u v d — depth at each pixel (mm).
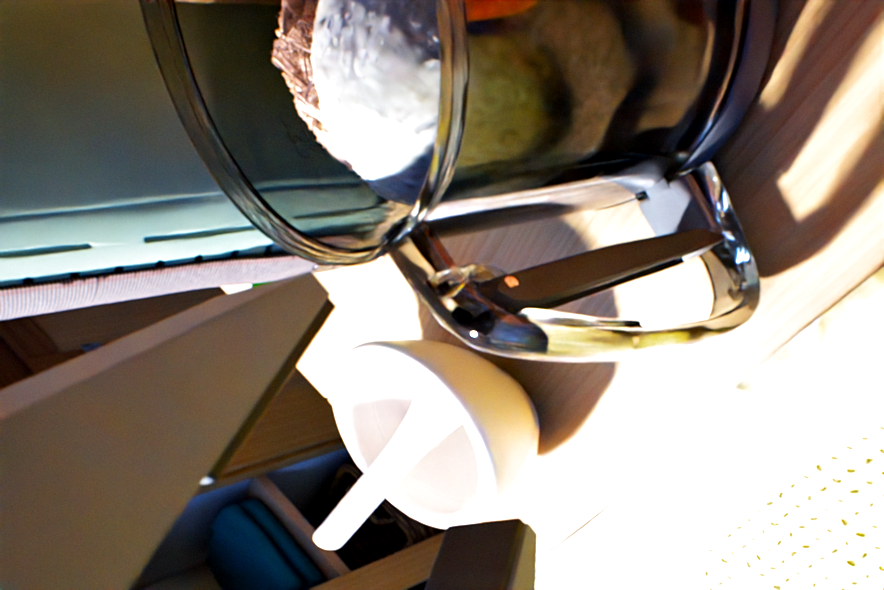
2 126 225
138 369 61
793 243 218
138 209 253
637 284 261
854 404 216
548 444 334
